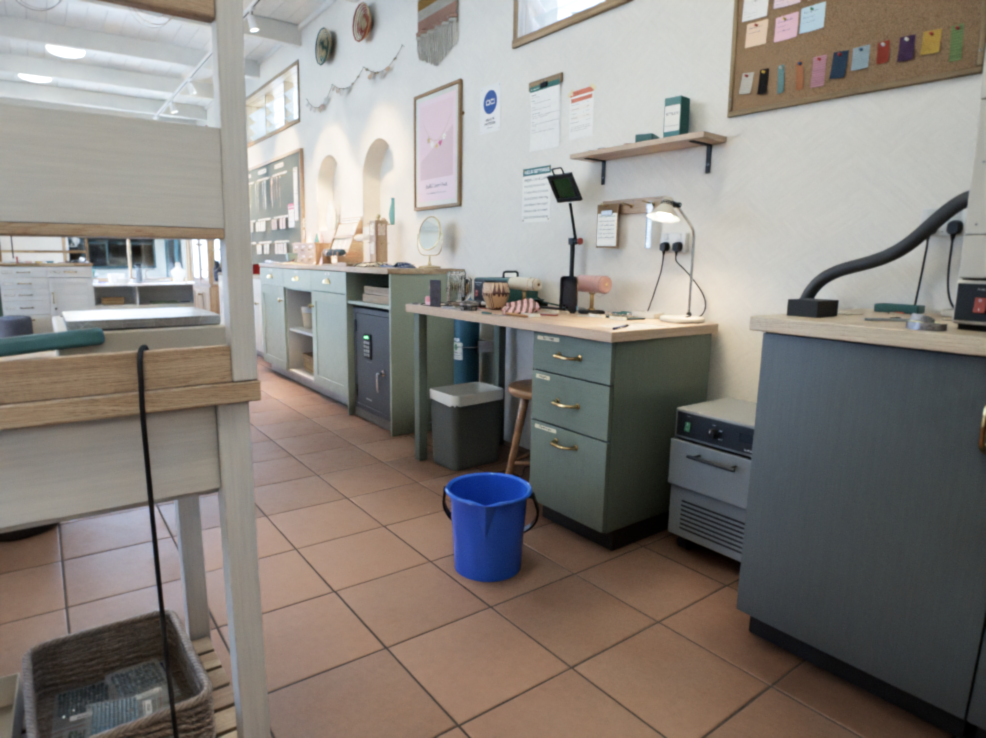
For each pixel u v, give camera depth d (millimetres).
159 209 744
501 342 3187
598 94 2610
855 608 1338
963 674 1175
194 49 5759
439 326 3482
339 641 1562
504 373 3229
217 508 2378
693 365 2192
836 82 1831
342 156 4730
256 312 5854
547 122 2874
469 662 1490
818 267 1942
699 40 2201
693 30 2216
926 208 1663
